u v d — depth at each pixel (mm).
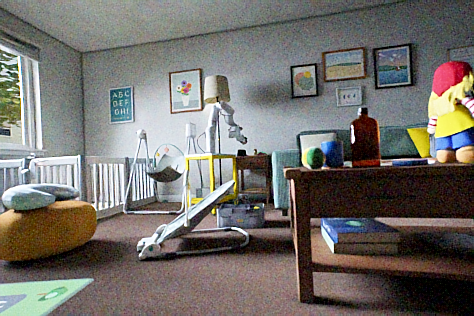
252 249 1265
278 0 2665
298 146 2664
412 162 762
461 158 796
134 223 1991
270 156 3082
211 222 1916
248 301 784
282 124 3059
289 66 3050
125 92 3470
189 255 1217
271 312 720
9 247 1162
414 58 2788
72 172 3368
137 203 2815
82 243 1372
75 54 3529
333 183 752
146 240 1386
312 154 793
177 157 3024
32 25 2962
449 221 1638
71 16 2796
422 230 1100
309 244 761
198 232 1639
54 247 1234
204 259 1156
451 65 821
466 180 687
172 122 3339
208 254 1220
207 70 3253
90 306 803
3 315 794
